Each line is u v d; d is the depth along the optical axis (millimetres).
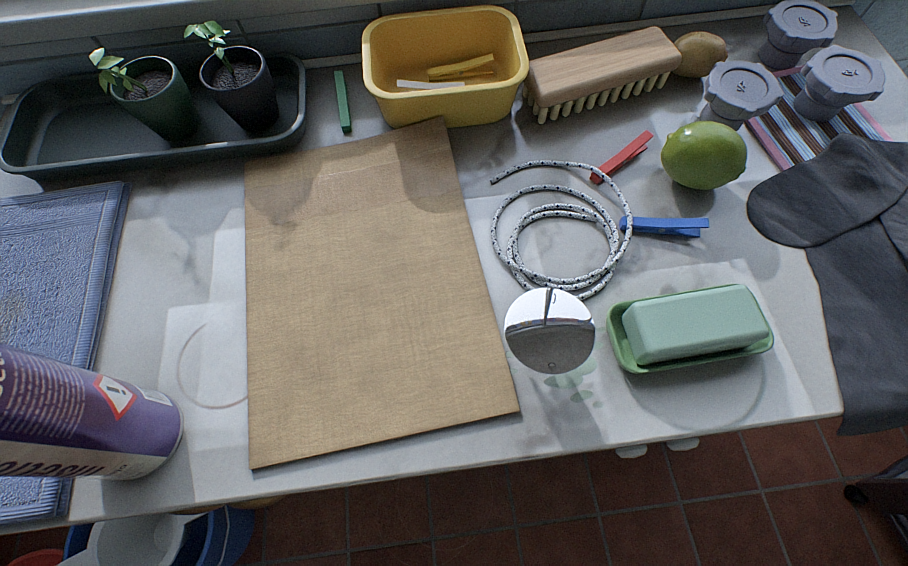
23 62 489
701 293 351
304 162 460
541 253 413
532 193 441
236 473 342
